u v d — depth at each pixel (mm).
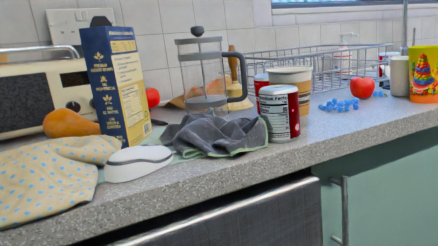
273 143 570
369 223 739
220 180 480
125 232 454
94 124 661
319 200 591
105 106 567
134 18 936
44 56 846
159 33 978
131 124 595
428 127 718
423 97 764
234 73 845
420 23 1568
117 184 451
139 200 425
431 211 862
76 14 822
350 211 699
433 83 750
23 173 398
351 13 1355
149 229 456
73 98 738
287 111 554
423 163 803
